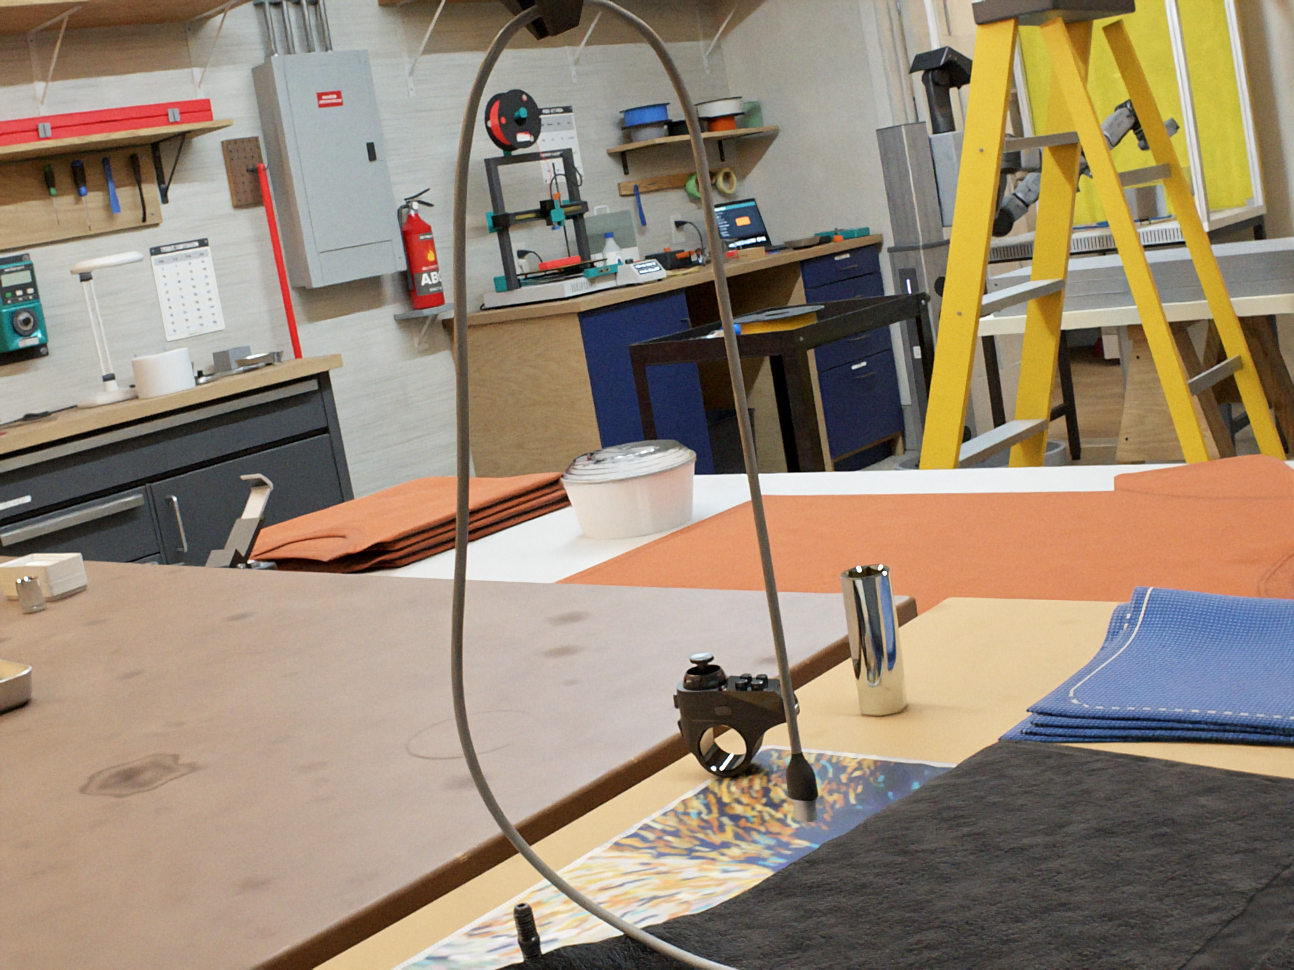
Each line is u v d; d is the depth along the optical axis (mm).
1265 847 459
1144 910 437
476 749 724
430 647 927
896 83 5953
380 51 5013
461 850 603
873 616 664
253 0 4614
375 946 527
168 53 4395
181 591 1234
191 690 917
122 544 3784
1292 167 4987
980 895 468
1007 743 591
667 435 5109
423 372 5142
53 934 574
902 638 781
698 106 6142
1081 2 2623
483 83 406
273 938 545
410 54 5112
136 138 4130
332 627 1021
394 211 4890
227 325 4556
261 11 4649
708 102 6091
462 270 411
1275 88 4956
